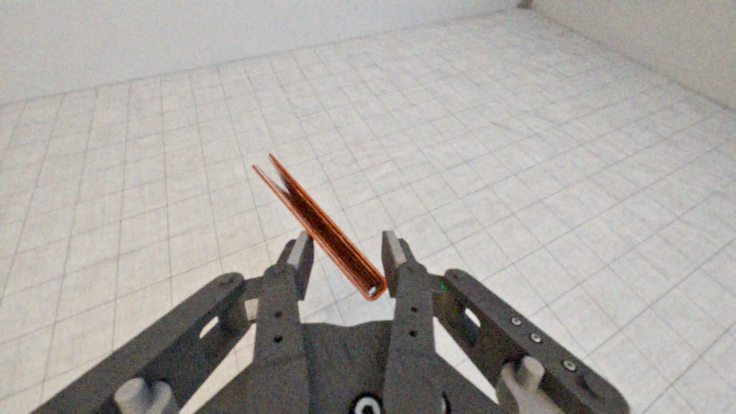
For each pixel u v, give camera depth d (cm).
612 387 5.7
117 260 32.7
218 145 44.9
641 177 44.0
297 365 5.2
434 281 10.2
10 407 24.3
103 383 5.4
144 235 34.8
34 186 38.7
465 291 8.9
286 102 52.5
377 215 37.9
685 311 31.5
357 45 67.4
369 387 5.6
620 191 42.1
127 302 29.9
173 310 7.5
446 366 6.2
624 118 53.4
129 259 32.8
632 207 40.3
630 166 45.5
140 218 36.2
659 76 63.7
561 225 38.0
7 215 35.8
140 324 28.7
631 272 34.2
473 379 26.8
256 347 5.8
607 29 70.8
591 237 37.0
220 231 35.5
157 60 54.3
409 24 73.9
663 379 27.4
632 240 36.9
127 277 31.5
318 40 65.9
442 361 6.3
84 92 52.1
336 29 65.8
